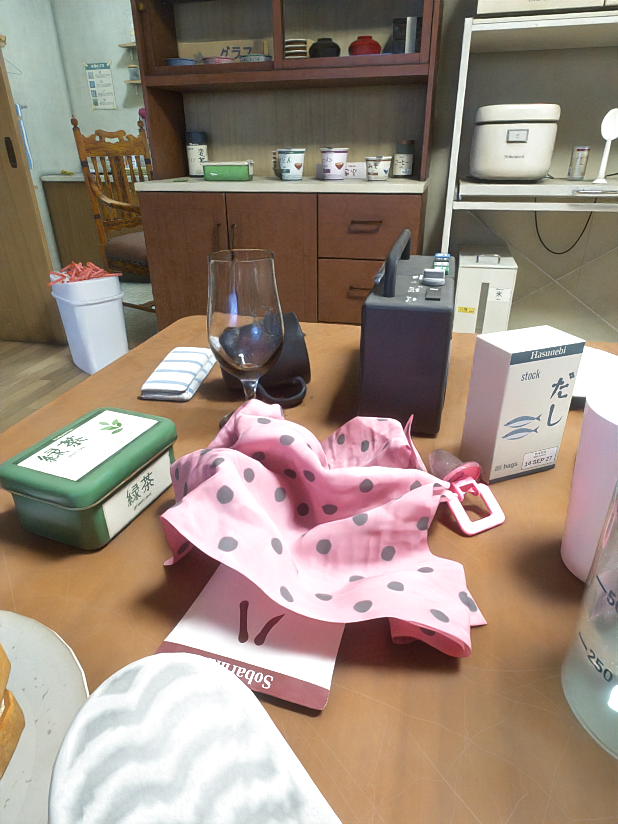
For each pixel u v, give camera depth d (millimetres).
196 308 2096
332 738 265
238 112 2130
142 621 332
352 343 789
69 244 4065
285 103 2072
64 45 3906
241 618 317
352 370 695
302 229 1851
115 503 392
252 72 1793
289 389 643
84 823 142
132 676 172
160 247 2015
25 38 3611
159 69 1887
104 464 385
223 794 148
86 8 3756
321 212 1811
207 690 166
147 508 435
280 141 2140
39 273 2674
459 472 414
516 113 1550
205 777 150
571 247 2041
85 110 4084
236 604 326
